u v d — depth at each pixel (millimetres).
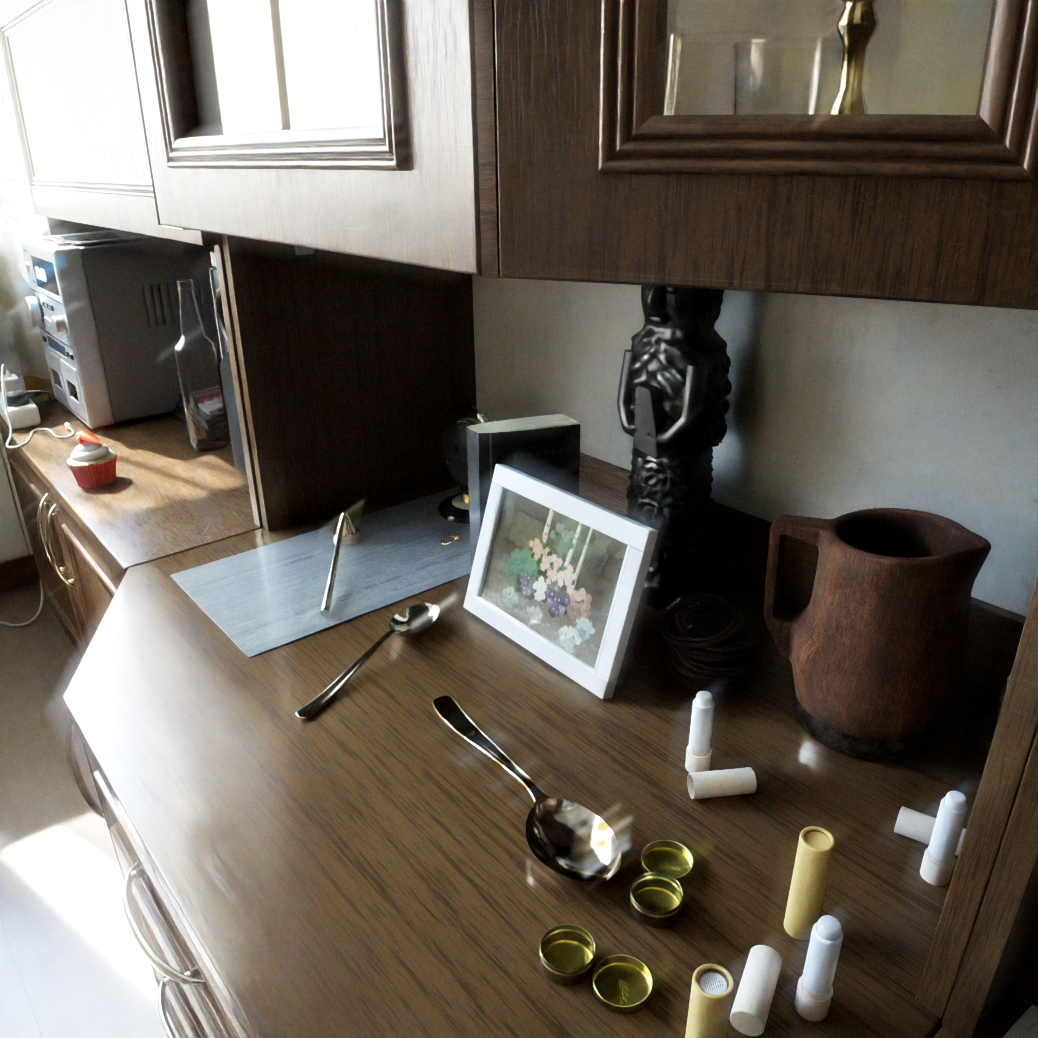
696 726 636
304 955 508
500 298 1117
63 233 1570
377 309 1074
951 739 683
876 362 739
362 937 520
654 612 878
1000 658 711
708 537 867
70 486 1226
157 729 710
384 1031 462
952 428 702
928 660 613
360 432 1115
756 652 807
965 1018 444
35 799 1348
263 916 534
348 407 1092
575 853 578
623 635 725
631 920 530
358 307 1056
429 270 1105
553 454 892
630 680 769
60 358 1498
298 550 1019
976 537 618
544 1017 469
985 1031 453
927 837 572
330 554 1008
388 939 519
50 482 1247
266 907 541
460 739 696
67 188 1295
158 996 712
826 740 674
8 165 1870
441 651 817
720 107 786
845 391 770
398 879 562
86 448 1203
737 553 908
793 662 689
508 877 563
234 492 1195
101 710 734
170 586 942
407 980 492
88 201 1239
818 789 635
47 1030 981
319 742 694
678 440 798
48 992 1029
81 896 1169
